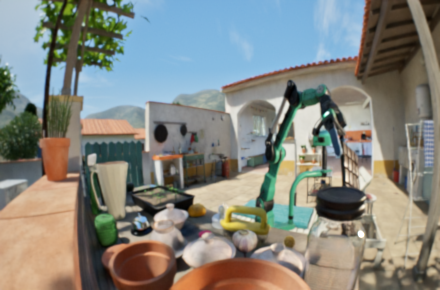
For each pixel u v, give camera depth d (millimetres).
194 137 5770
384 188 2841
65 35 995
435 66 478
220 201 3628
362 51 2679
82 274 135
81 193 482
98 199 552
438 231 736
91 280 135
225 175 5858
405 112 3013
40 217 144
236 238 345
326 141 654
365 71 3208
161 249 245
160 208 553
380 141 3692
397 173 2941
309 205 2939
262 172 6821
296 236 434
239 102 7094
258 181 5316
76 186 381
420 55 1647
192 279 149
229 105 7448
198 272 156
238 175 6493
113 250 316
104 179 488
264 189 660
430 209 582
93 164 559
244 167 8362
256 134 9649
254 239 337
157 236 327
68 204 235
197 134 5886
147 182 4279
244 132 8417
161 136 4614
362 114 8644
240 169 7373
